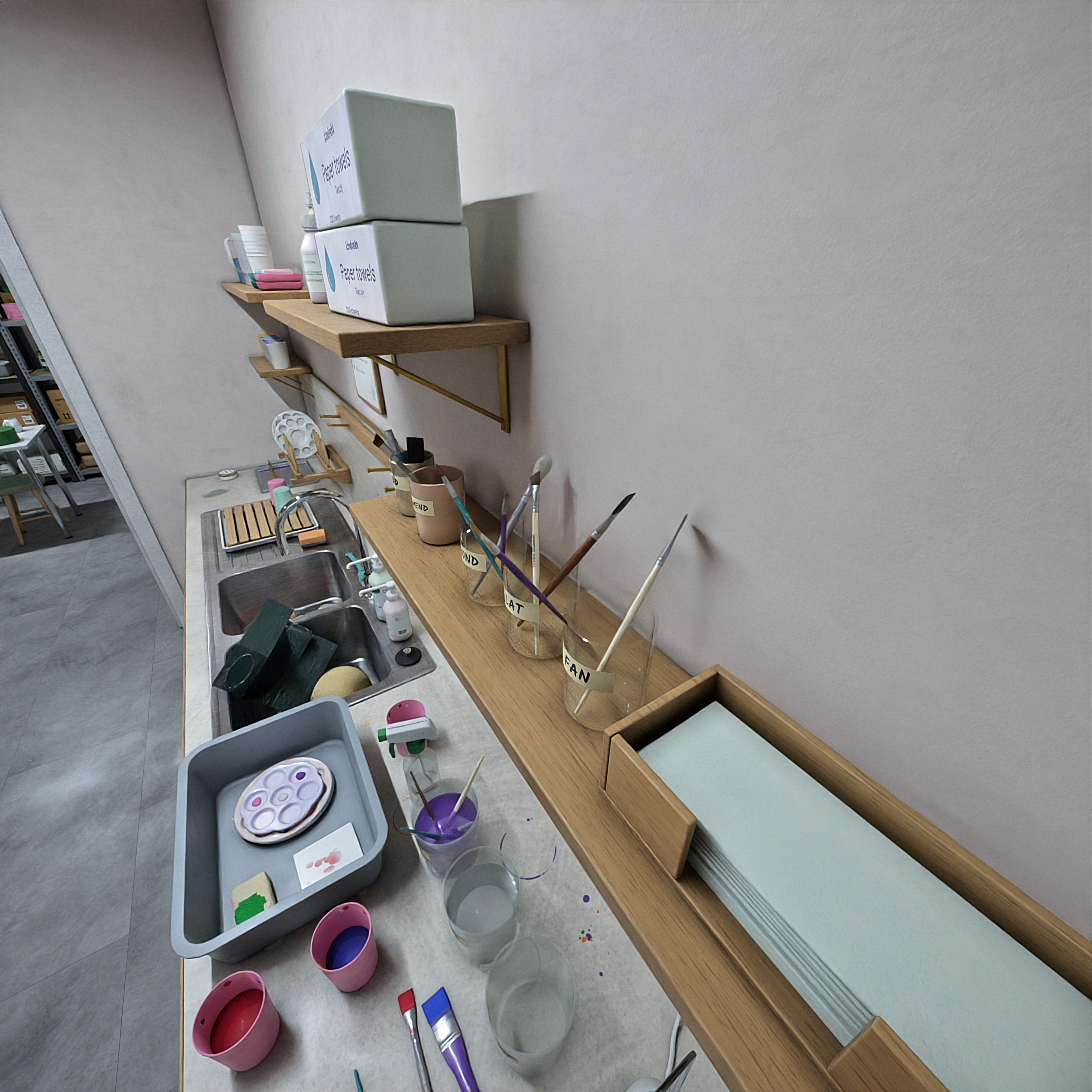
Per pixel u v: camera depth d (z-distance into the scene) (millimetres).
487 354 675
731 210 326
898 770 336
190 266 2007
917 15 225
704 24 307
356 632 1493
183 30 1732
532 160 482
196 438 2272
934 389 259
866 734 349
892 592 306
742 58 294
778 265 310
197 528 1884
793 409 328
